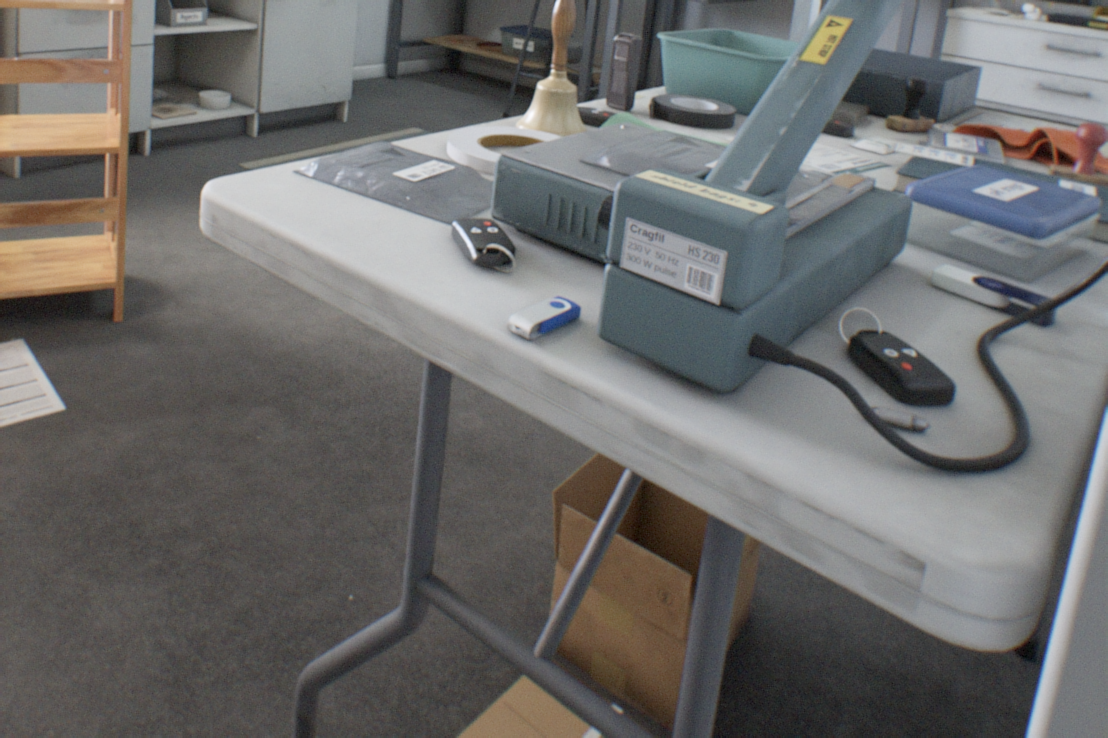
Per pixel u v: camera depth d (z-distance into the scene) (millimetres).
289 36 3534
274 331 2045
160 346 1936
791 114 573
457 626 1274
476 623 759
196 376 1836
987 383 543
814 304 569
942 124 1236
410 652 1224
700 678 618
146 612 1248
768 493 440
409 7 4921
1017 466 460
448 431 1731
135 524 1411
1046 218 710
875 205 684
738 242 472
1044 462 465
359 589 1324
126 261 2329
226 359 1910
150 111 3136
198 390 1787
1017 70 3062
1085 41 2932
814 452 455
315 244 657
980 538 402
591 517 1305
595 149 742
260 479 1543
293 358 1939
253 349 1960
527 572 1389
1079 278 731
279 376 1864
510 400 544
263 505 1480
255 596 1293
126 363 1858
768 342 490
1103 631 166
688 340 496
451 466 1627
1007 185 794
